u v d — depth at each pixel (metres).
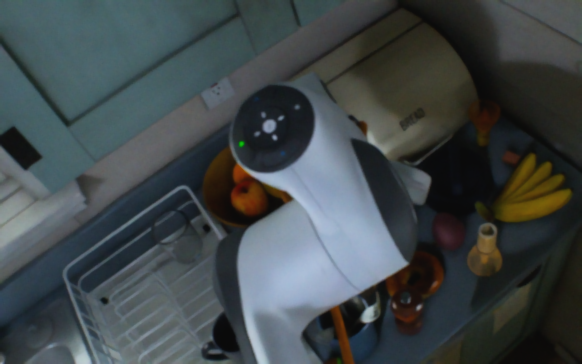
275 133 0.379
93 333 1.041
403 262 0.403
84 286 1.119
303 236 0.399
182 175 1.149
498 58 1.035
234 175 1.095
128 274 1.101
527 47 0.936
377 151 0.414
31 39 0.509
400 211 0.393
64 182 0.630
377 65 1.046
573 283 1.288
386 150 1.029
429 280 0.903
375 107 1.017
